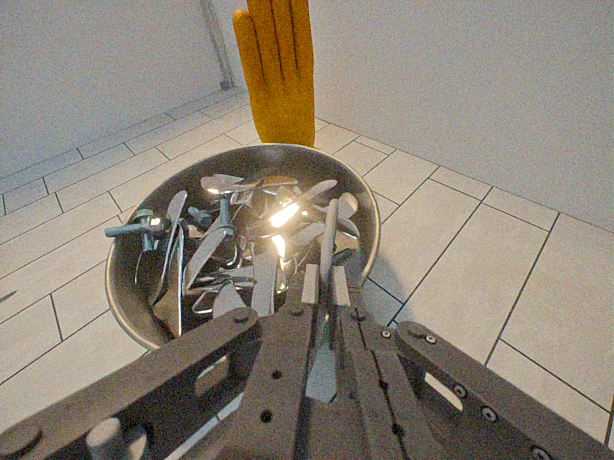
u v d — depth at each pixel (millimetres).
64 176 454
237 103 604
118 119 548
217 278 209
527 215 306
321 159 288
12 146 456
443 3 267
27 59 417
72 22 431
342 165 266
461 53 282
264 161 322
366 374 55
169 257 222
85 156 496
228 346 69
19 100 434
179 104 620
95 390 53
